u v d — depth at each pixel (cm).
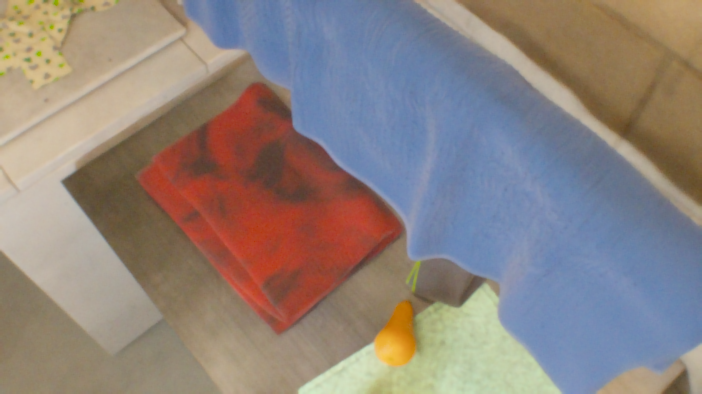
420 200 76.6
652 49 81.9
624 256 54.6
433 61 62.5
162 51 147.1
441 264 122.3
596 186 55.2
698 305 51.7
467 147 65.8
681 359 115.6
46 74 140.8
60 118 138.7
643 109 88.8
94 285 173.1
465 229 79.5
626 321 60.0
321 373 115.0
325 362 115.9
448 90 62.0
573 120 58.4
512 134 58.9
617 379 114.3
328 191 128.5
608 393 113.2
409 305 117.7
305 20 72.6
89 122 138.2
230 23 93.3
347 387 113.4
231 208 127.8
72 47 144.6
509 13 97.8
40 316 214.3
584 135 57.2
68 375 205.3
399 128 73.1
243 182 130.7
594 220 55.4
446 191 72.8
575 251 59.7
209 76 148.8
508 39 101.3
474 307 120.1
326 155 130.1
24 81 140.2
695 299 51.8
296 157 132.2
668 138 88.3
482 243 79.1
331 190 128.3
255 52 89.4
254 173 131.6
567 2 87.9
